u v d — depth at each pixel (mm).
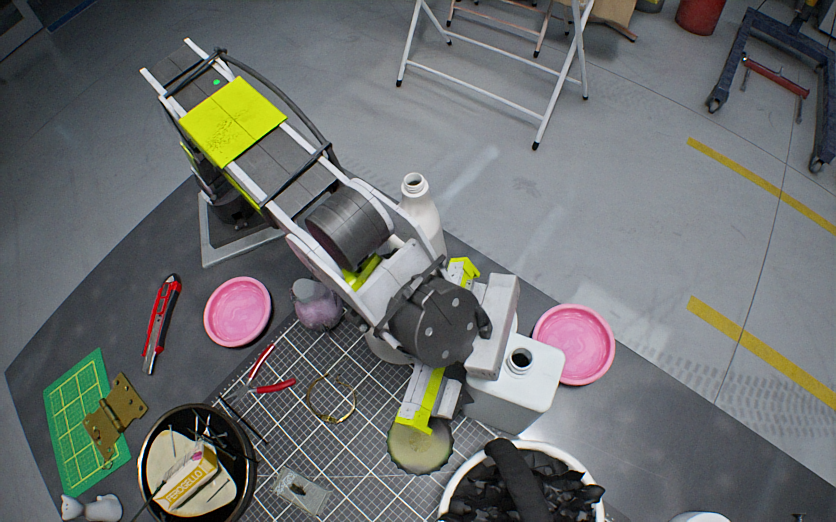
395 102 2069
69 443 544
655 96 1991
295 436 550
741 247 1490
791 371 1206
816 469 1013
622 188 1684
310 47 2453
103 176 2038
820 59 1971
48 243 1819
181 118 312
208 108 318
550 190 1702
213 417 538
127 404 578
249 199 304
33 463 1206
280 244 725
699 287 1421
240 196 683
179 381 603
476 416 519
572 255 1538
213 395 586
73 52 3195
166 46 2795
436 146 1879
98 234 1805
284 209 297
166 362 621
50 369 622
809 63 2189
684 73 2097
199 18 2988
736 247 1492
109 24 3396
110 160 2107
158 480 464
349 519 488
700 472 475
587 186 1701
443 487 504
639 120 1897
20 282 1700
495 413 461
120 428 548
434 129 1939
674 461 489
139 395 592
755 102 1955
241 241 721
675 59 2173
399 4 2666
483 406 455
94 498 500
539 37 2120
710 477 469
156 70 331
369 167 1843
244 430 557
